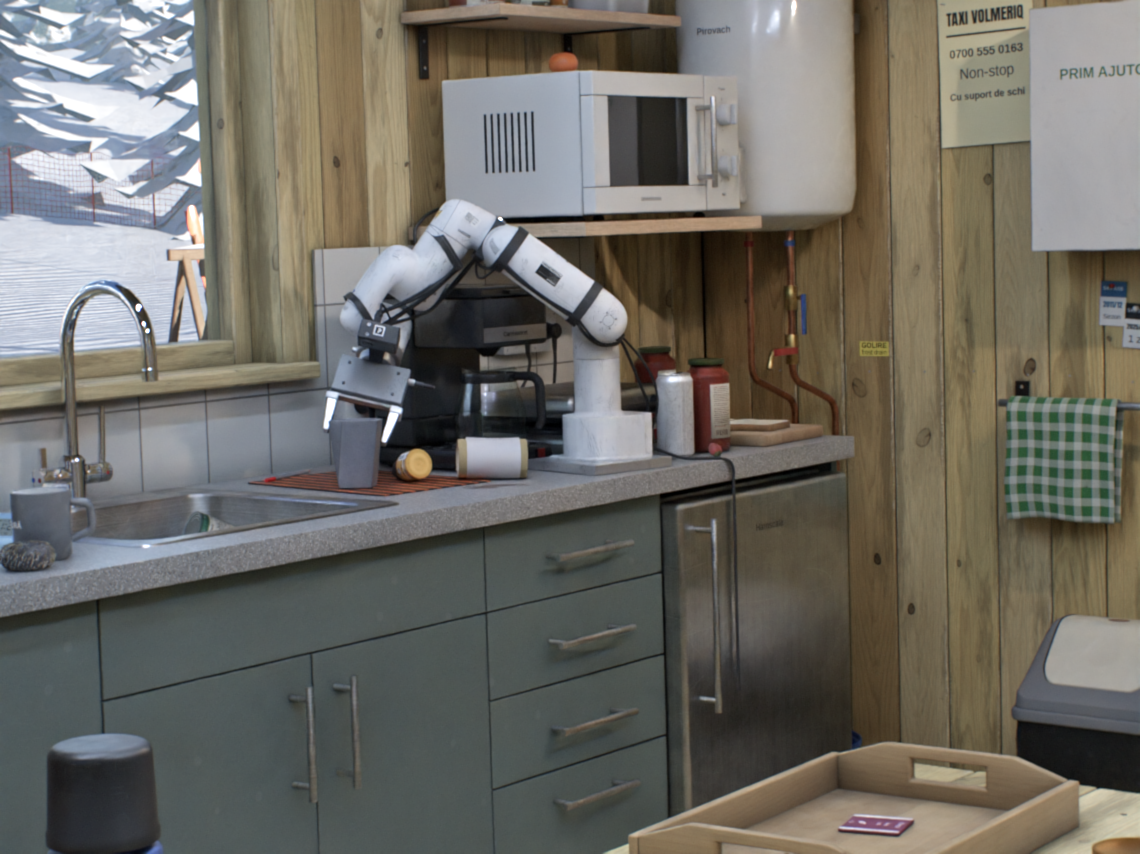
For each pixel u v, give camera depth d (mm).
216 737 3405
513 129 4433
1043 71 4600
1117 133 4518
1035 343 4828
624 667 4152
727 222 4634
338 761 3601
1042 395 4829
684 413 4321
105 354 4080
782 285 5185
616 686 4135
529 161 4417
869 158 5025
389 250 4096
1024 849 2247
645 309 5147
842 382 5114
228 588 3413
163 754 3328
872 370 5065
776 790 2389
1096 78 4534
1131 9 4480
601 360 4158
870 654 5131
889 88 4982
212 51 4281
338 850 3608
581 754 4065
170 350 4194
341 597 3595
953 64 4882
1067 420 4707
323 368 4370
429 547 3746
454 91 4513
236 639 3429
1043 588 4865
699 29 4816
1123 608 4762
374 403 4042
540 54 4843
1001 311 4868
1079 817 2349
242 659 3439
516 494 3856
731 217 4644
